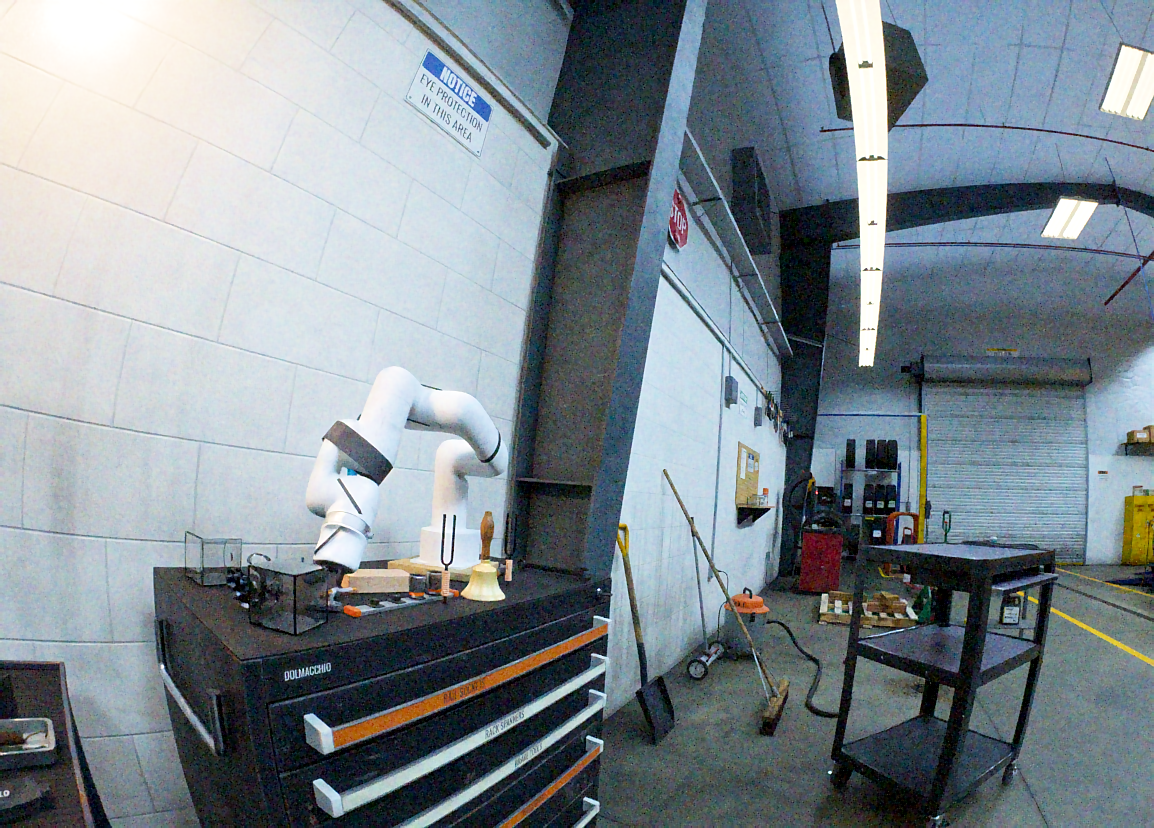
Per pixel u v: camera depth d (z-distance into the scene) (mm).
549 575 1132
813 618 4771
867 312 7502
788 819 1436
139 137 464
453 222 1334
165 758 530
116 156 429
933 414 10306
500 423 1591
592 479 1586
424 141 1183
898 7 3786
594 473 1585
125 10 275
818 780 1704
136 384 583
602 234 1703
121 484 556
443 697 594
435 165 1237
